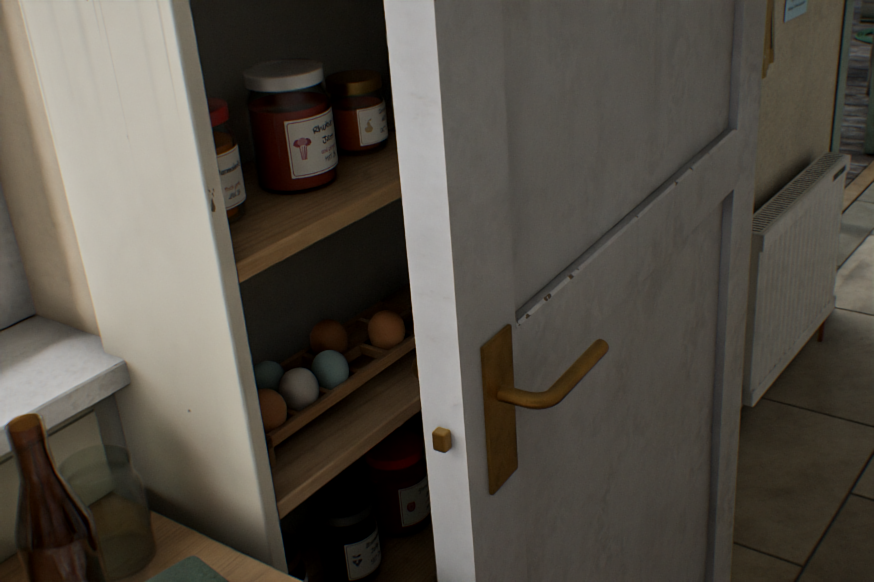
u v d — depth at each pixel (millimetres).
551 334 1068
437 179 846
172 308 987
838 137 3015
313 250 1319
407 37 806
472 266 904
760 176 2584
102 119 932
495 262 938
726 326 1605
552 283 1072
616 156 1157
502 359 976
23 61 1001
